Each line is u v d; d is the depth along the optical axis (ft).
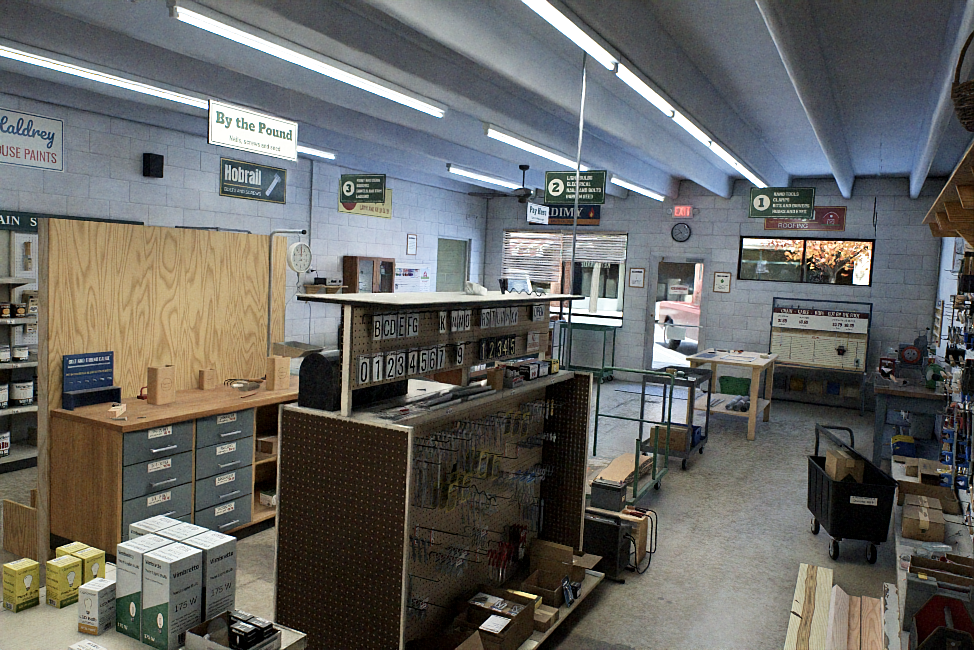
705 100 18.403
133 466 12.721
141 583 5.892
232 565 6.266
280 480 9.293
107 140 22.125
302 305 30.167
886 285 33.773
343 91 18.576
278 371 16.214
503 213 42.857
